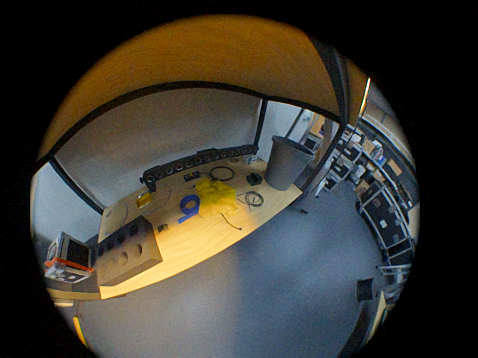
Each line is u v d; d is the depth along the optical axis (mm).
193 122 464
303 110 349
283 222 683
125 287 218
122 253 238
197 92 315
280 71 92
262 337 242
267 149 1012
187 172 650
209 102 396
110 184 391
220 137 646
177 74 136
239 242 588
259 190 577
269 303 372
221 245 382
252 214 475
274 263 512
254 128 703
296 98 265
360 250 465
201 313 337
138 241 272
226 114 510
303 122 856
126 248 248
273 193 572
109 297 169
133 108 211
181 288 408
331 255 503
